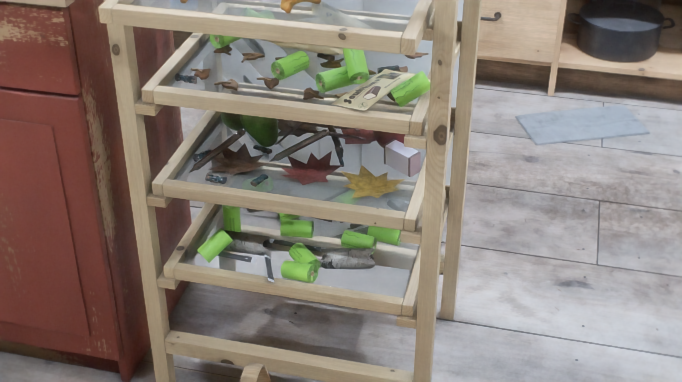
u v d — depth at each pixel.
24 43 1.562
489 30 2.937
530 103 2.984
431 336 1.678
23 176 1.710
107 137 1.721
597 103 2.983
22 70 1.592
